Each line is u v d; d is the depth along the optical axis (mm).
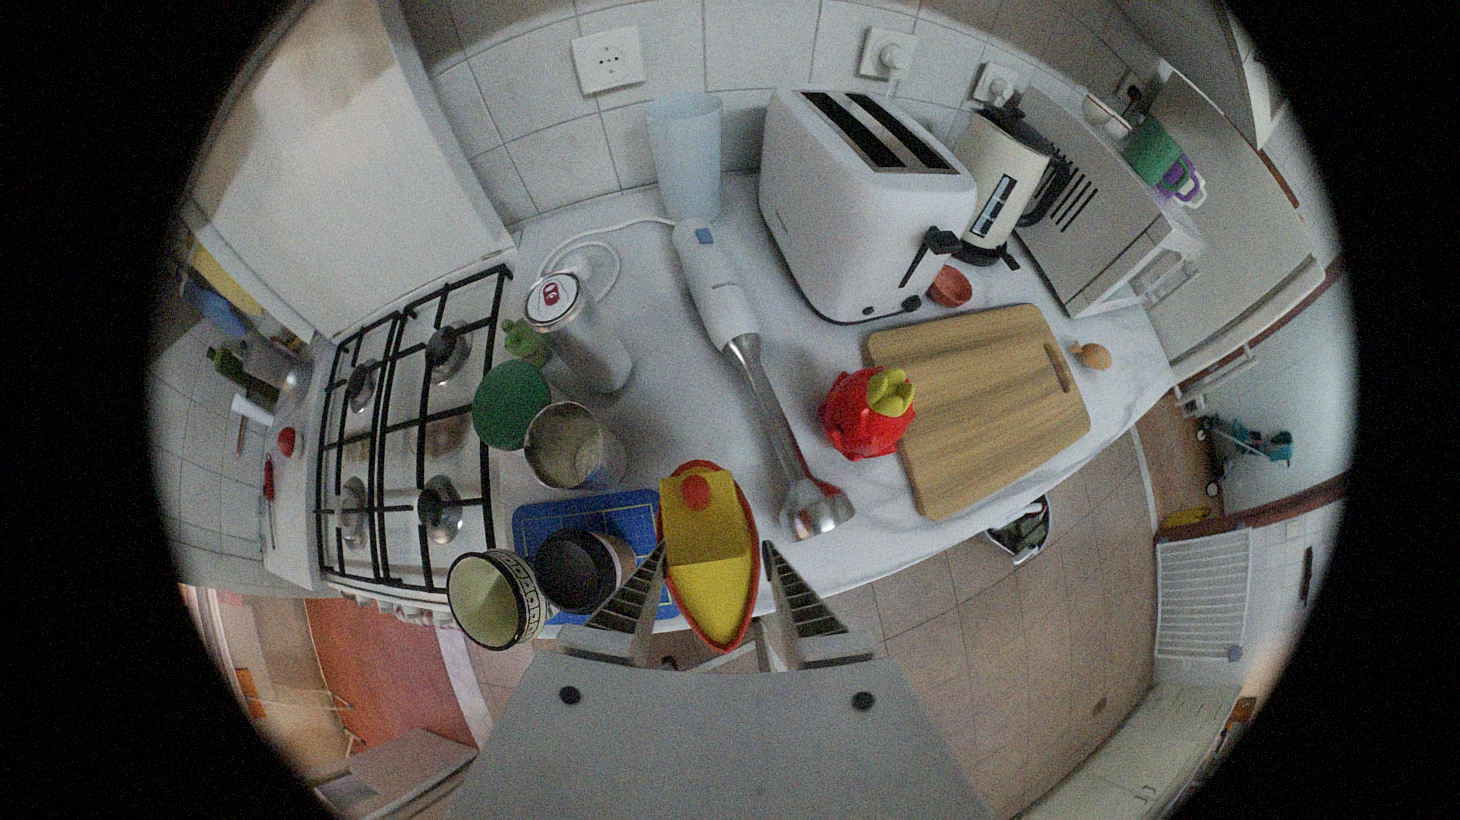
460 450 367
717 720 60
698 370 370
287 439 235
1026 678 825
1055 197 353
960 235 282
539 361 353
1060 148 318
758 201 455
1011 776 555
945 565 1075
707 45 298
